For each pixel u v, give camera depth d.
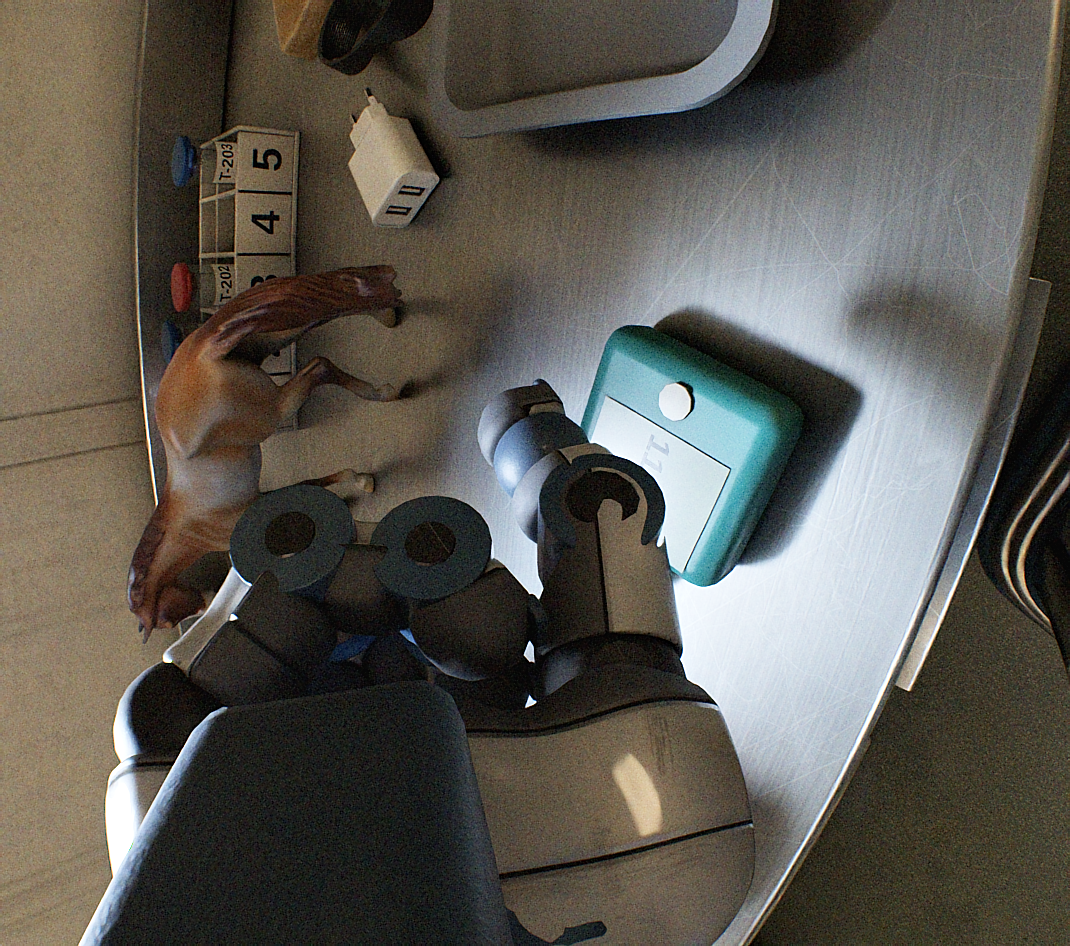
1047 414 0.675
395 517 0.106
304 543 0.100
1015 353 0.205
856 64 0.142
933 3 0.122
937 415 0.151
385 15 0.239
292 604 0.095
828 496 0.179
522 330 0.256
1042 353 0.742
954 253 0.138
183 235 0.468
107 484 0.515
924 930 0.987
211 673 0.084
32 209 0.391
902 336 0.154
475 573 0.098
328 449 0.403
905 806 1.004
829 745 0.191
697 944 0.072
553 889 0.066
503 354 0.267
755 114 0.167
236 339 0.237
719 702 0.222
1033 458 0.680
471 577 0.098
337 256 0.351
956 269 0.139
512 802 0.072
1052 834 0.796
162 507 0.277
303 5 0.289
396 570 0.099
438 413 0.308
